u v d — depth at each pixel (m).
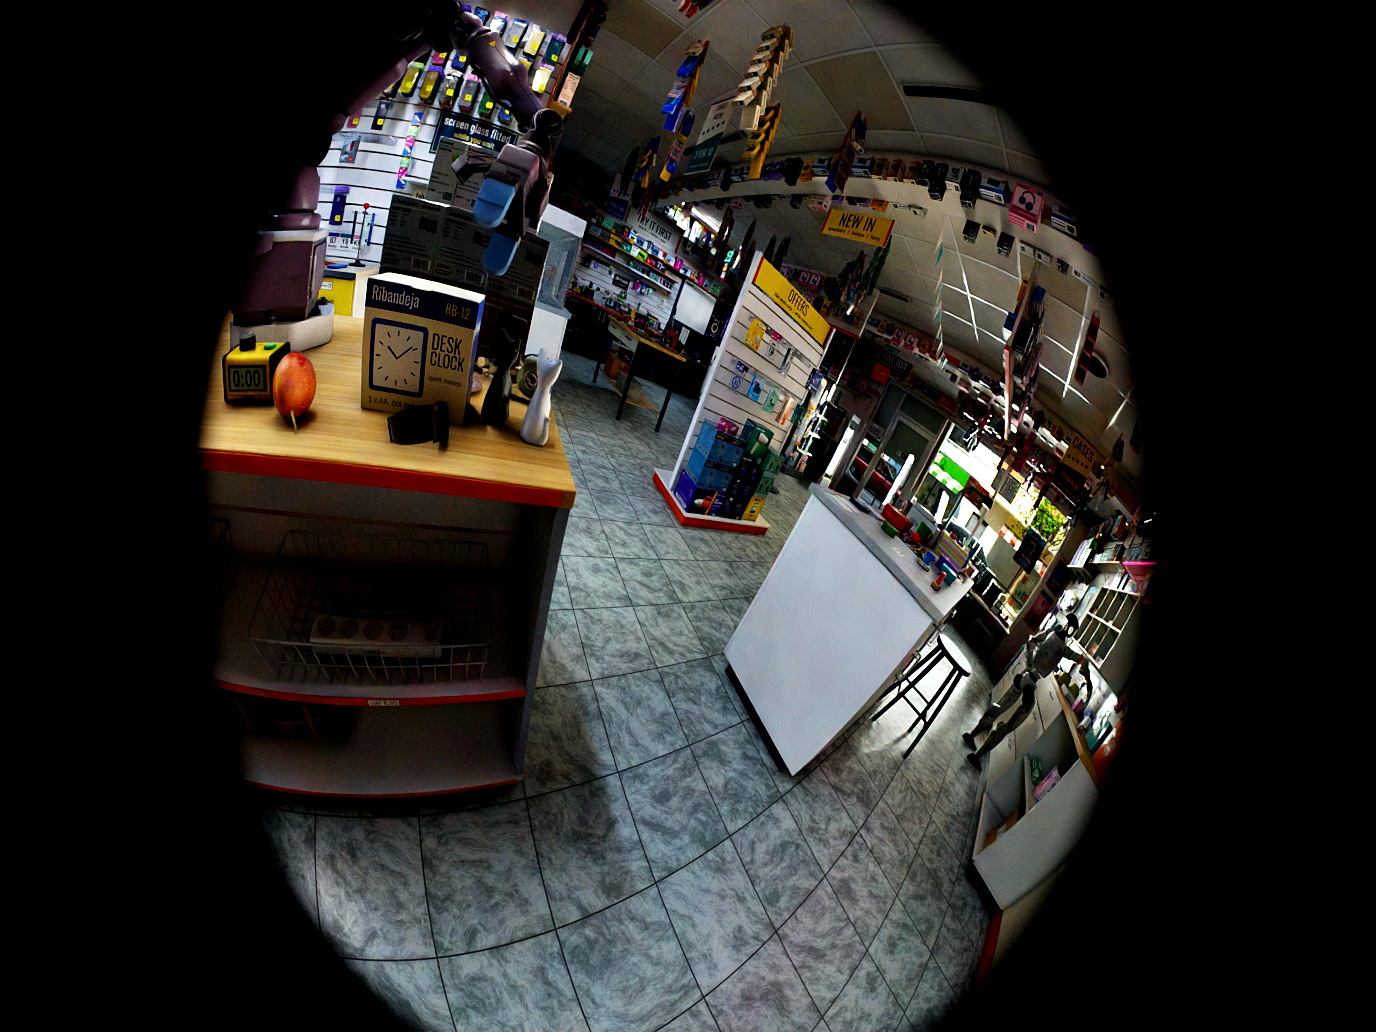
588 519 2.061
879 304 4.001
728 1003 0.568
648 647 1.512
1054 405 2.170
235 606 0.288
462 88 1.046
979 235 1.461
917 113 0.998
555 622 1.371
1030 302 1.194
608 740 1.094
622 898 0.731
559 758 0.968
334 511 0.462
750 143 1.654
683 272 6.164
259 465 0.177
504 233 0.369
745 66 1.407
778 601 1.336
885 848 1.115
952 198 1.202
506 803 0.789
